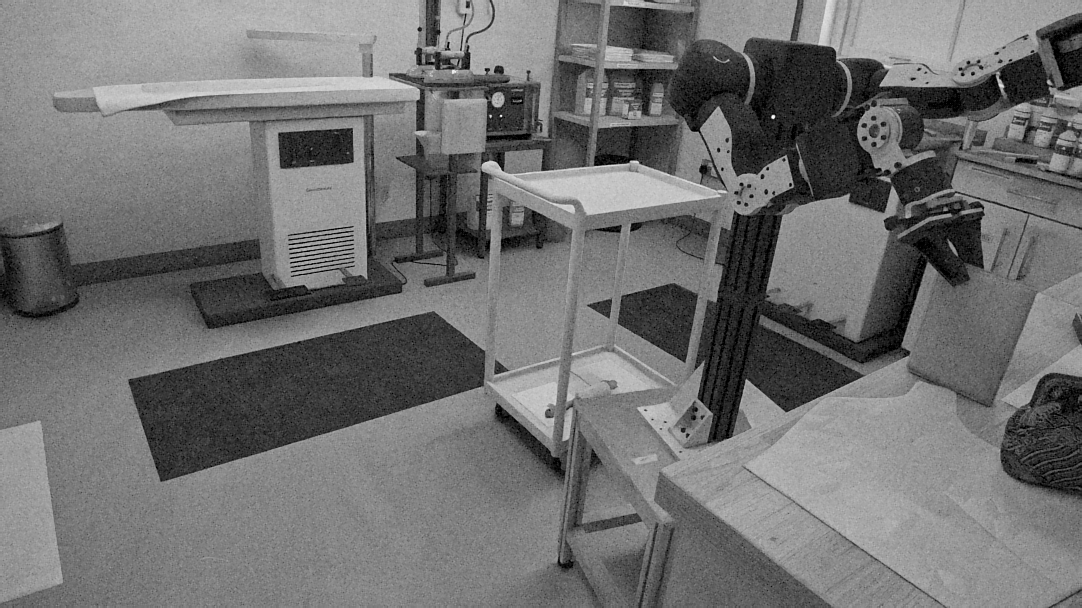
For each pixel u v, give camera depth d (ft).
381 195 11.860
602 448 4.512
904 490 1.947
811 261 9.549
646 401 4.946
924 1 9.730
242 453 6.451
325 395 7.460
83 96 7.188
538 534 5.801
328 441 6.764
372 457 6.590
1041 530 1.803
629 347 9.075
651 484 4.090
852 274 9.054
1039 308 3.371
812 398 8.117
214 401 7.180
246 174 10.410
